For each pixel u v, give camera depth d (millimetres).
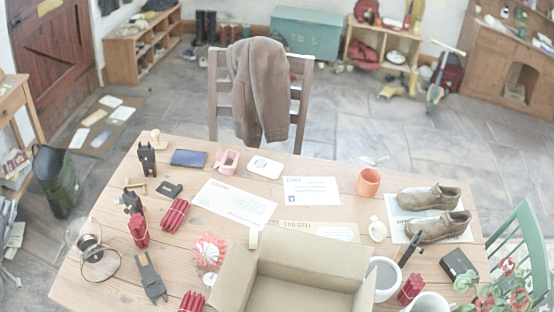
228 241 862
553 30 2749
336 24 3063
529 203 843
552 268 1530
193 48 3485
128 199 802
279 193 1006
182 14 3674
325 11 3370
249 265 713
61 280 684
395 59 3350
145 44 2934
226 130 2437
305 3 3409
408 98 3020
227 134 2402
